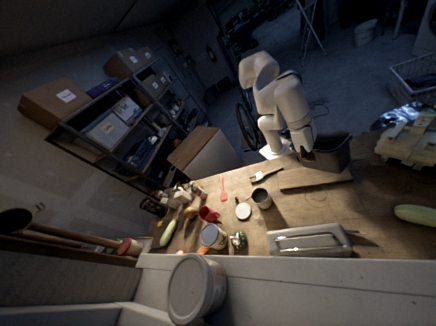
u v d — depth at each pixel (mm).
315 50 3495
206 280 200
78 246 585
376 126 1140
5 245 262
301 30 3493
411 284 155
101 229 1662
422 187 508
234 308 220
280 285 209
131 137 2288
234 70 4288
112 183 1885
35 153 1384
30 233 496
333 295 178
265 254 631
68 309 219
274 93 408
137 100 2451
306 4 4185
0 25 1104
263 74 527
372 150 664
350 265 186
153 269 344
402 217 466
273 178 848
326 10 3931
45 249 299
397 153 536
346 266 187
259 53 586
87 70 1986
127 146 2192
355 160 676
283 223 670
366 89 1991
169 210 1173
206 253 777
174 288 220
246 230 740
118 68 2116
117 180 1946
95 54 2141
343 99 2094
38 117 1344
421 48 1801
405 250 443
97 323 240
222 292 226
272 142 994
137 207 2080
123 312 266
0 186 1177
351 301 168
